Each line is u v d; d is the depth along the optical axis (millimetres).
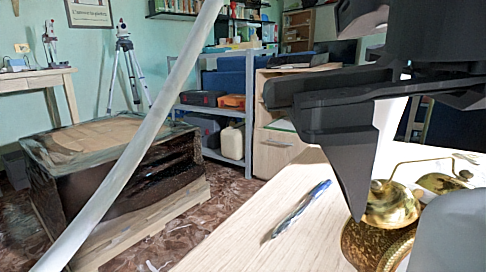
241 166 2002
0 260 1216
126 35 2226
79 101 2548
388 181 145
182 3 3023
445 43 91
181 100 2166
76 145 1304
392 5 109
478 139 1216
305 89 127
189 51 80
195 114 2238
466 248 57
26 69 1868
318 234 232
